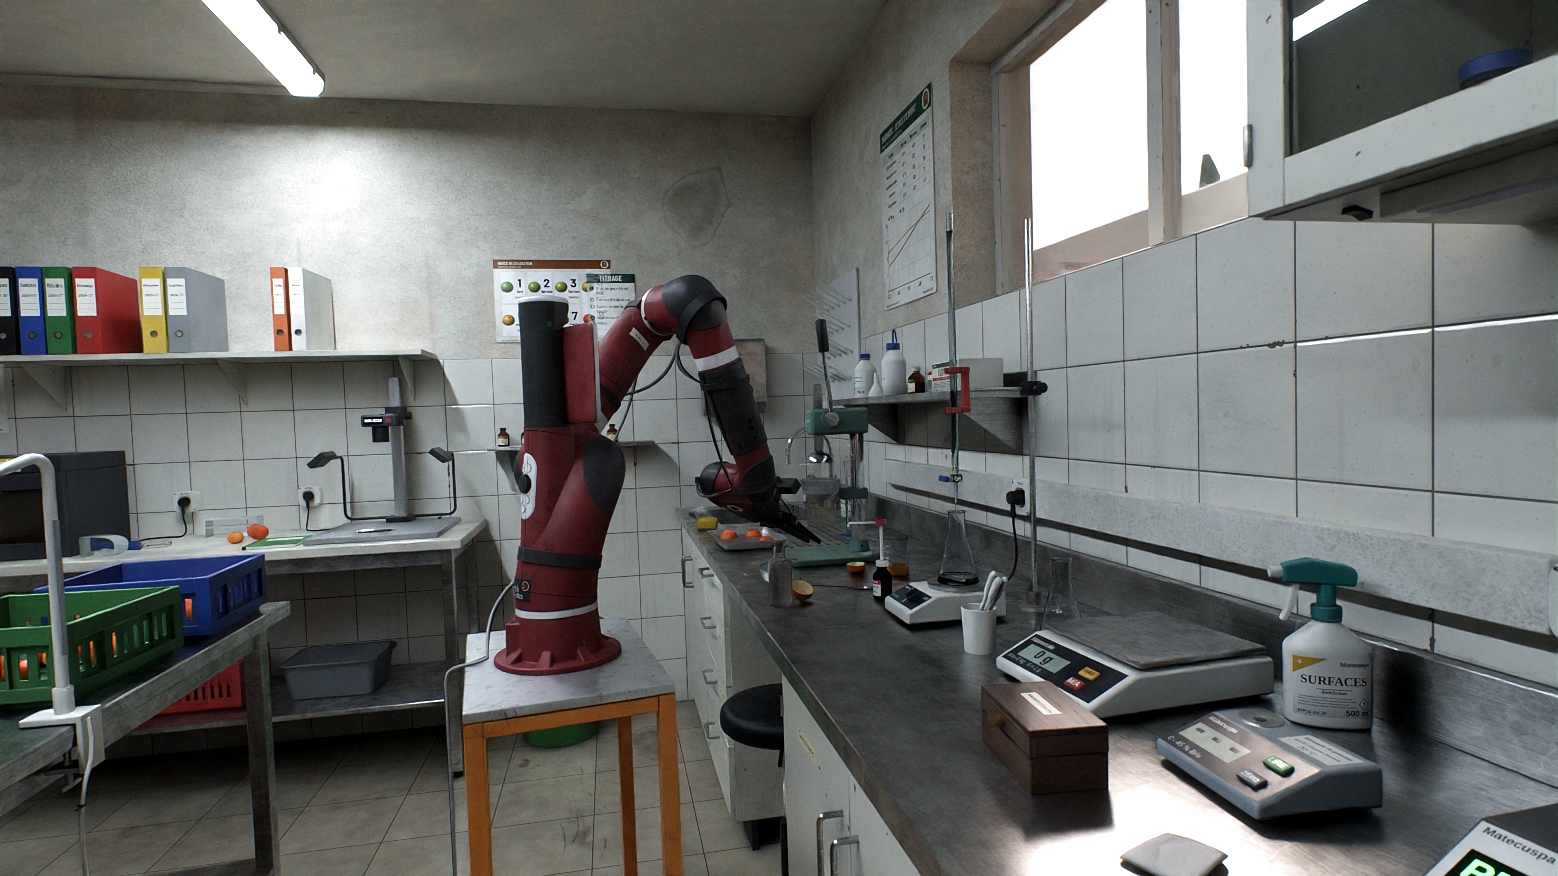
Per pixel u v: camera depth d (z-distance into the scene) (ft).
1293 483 3.901
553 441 4.377
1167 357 4.741
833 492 7.451
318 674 9.967
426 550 9.621
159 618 4.913
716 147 12.165
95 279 9.746
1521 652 2.947
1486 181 2.086
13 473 9.087
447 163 11.418
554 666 4.249
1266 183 2.579
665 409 12.138
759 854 7.961
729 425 5.337
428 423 11.477
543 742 10.727
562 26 9.312
